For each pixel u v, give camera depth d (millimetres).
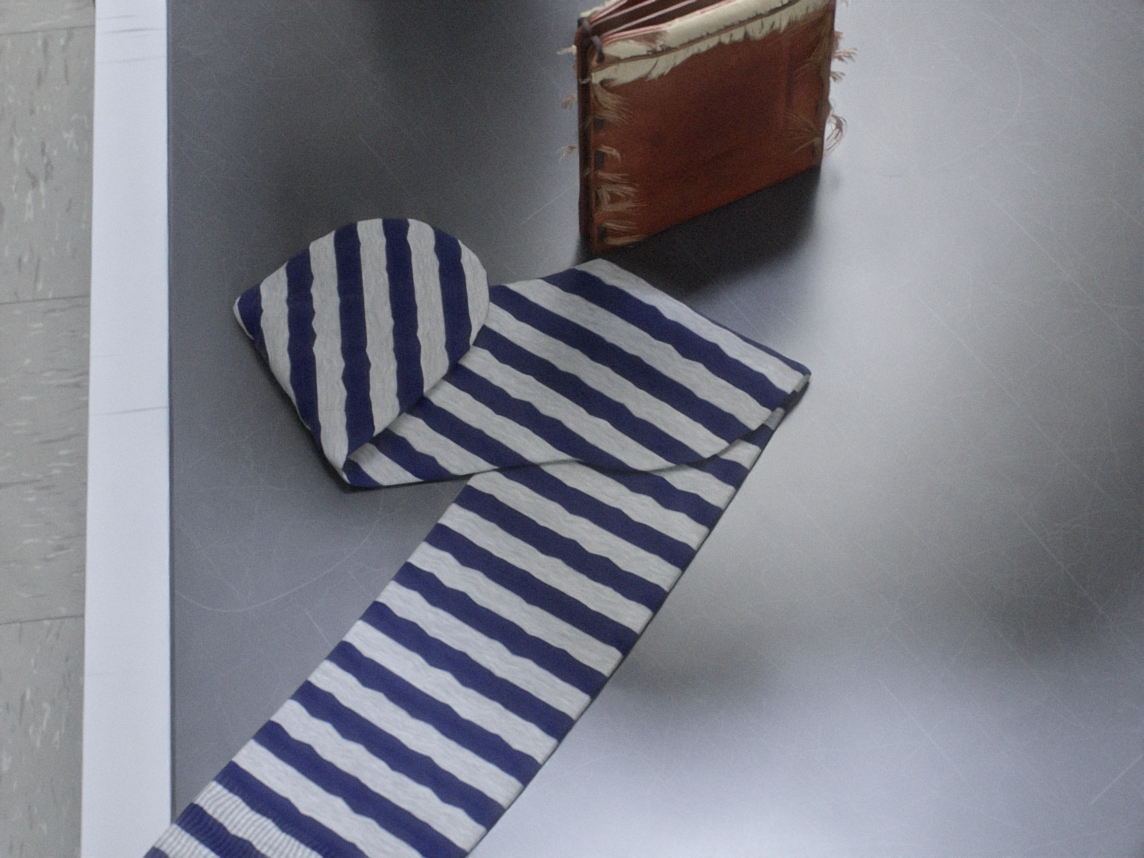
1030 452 845
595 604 814
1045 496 835
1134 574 816
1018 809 769
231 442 860
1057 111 933
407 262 900
